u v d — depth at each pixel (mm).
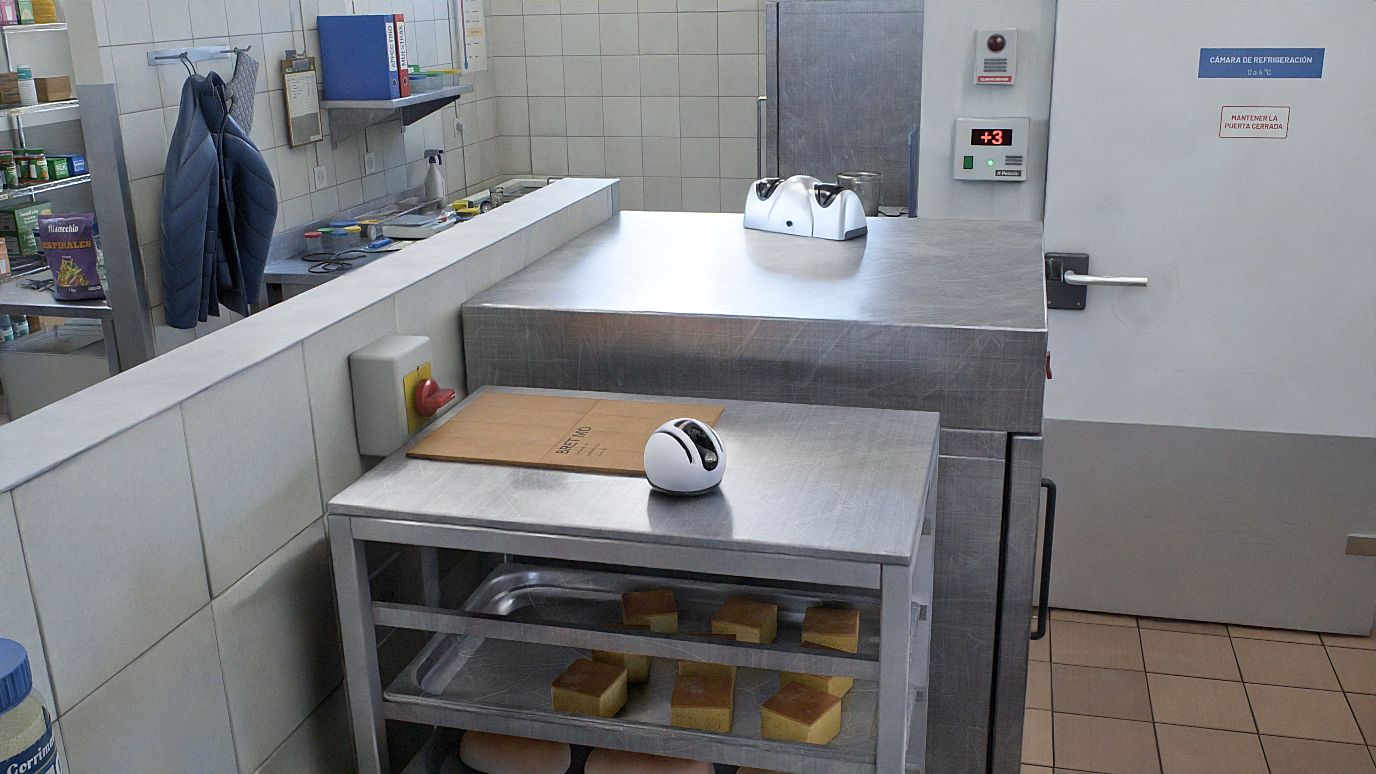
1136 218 3398
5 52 6472
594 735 1242
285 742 1303
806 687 1287
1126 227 3412
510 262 1817
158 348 4034
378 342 1424
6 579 918
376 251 4714
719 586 1516
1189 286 3417
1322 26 3144
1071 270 3460
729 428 1384
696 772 1314
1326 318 3353
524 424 1398
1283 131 3240
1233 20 3191
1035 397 1480
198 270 3921
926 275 1728
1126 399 3554
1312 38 3158
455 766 1389
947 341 1487
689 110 6293
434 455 1313
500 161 6639
